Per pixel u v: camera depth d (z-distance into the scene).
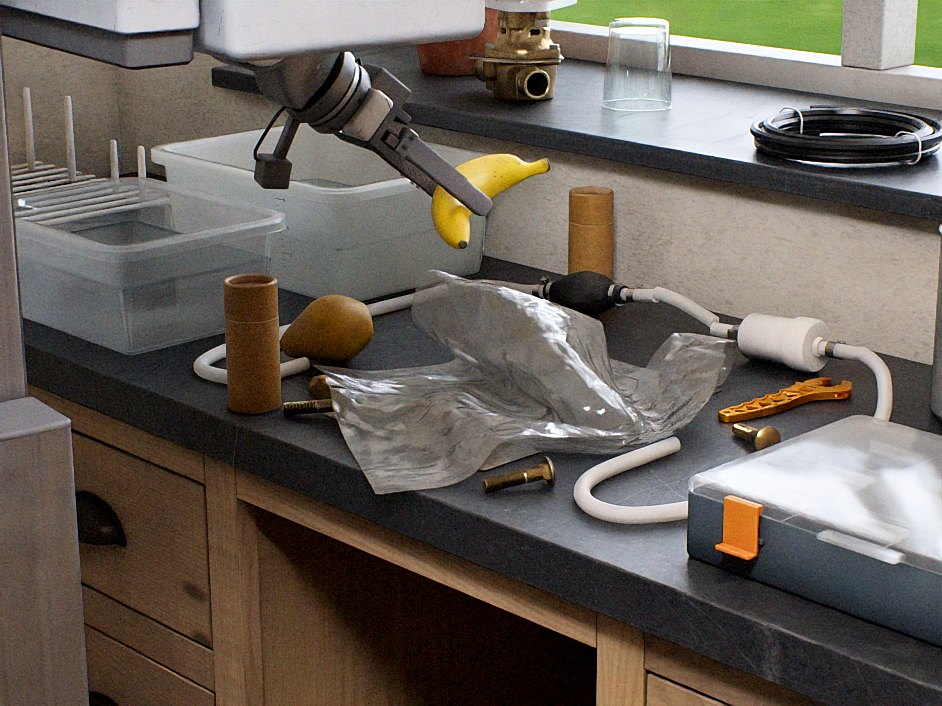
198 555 1.772
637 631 1.384
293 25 1.079
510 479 1.494
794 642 1.254
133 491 1.829
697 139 1.982
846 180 1.793
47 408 1.178
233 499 1.714
